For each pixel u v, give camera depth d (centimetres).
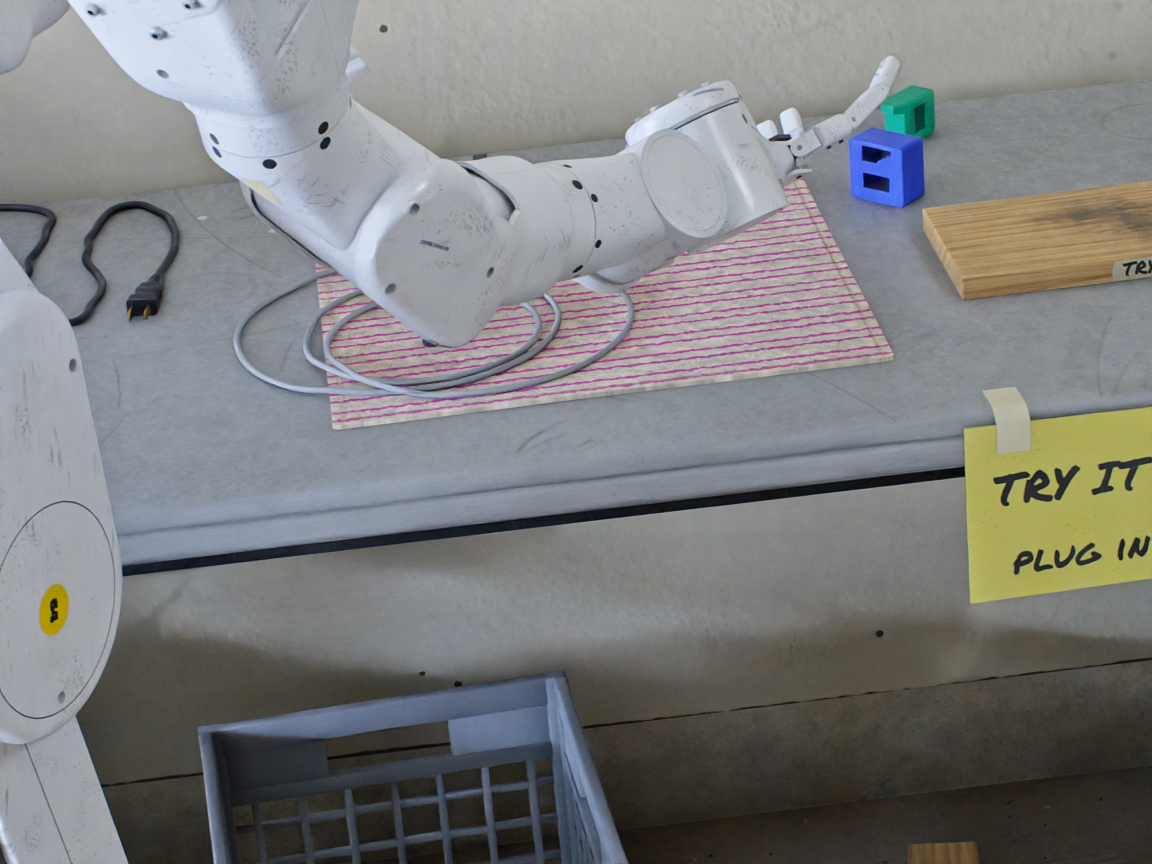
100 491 183.9
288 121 169.4
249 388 232.5
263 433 225.5
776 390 225.0
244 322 242.4
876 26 275.8
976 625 303.5
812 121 271.6
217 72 163.0
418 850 308.5
